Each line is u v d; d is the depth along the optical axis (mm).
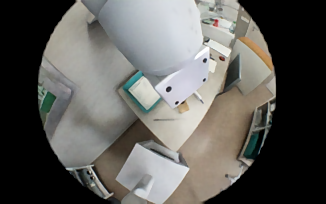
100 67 393
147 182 291
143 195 189
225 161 603
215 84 457
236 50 841
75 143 438
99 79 427
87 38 246
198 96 425
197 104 420
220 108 1019
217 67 522
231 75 497
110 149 972
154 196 273
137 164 441
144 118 434
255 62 570
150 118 429
